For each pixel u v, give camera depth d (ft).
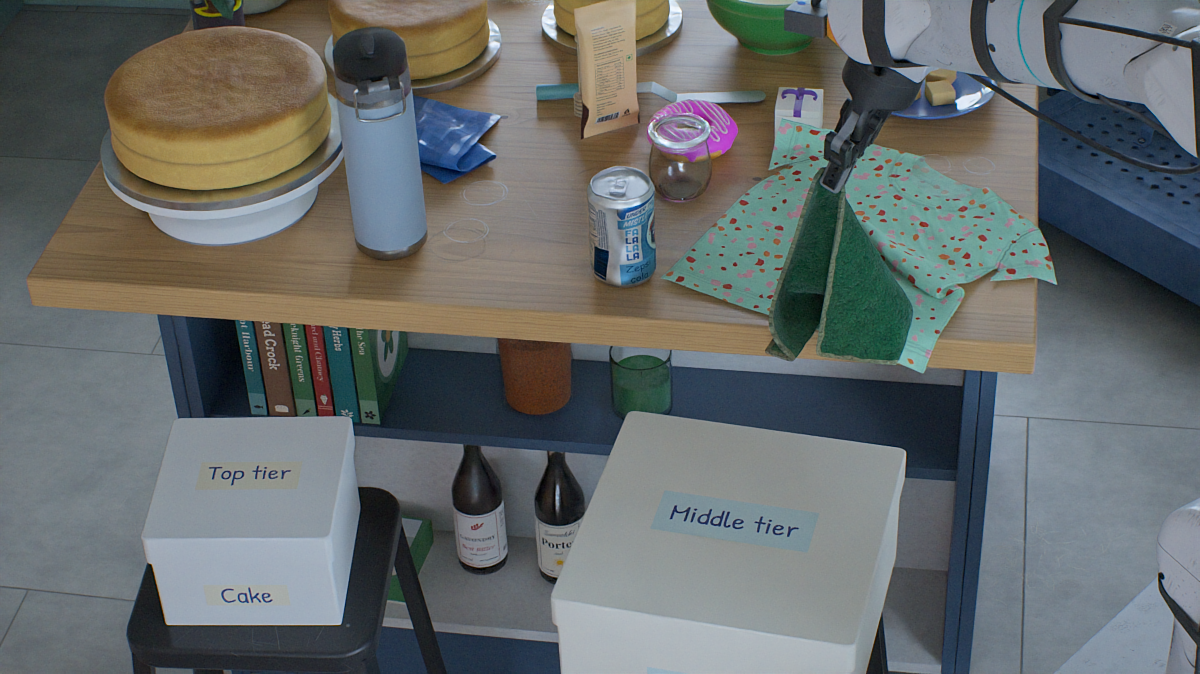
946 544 9.837
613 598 6.929
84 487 11.505
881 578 7.339
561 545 9.801
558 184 8.201
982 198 7.977
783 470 7.391
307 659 7.480
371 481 10.194
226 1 8.829
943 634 9.566
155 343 12.506
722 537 7.134
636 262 7.571
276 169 7.766
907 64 6.002
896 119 8.475
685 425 7.604
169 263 7.897
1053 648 10.259
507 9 9.317
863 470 7.372
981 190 8.007
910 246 7.758
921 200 7.996
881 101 6.722
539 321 7.585
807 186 8.101
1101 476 11.231
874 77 6.677
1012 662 10.200
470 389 9.400
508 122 8.573
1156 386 11.802
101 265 7.907
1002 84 8.658
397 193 7.650
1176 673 5.796
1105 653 6.949
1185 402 11.681
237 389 9.468
